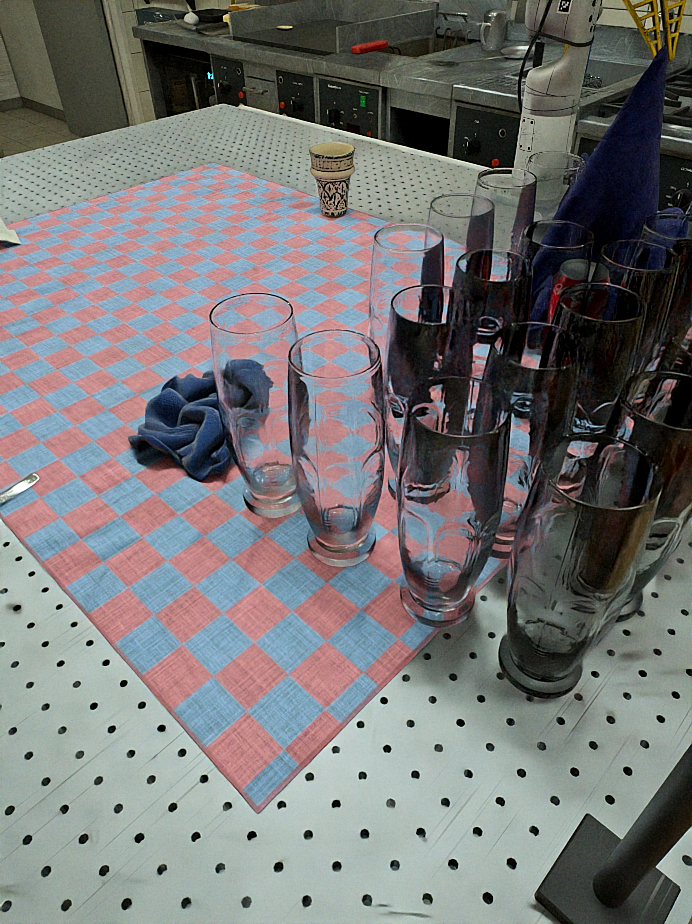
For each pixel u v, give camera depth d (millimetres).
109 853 403
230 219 1170
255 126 1628
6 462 681
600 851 388
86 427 723
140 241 1105
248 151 1474
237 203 1229
